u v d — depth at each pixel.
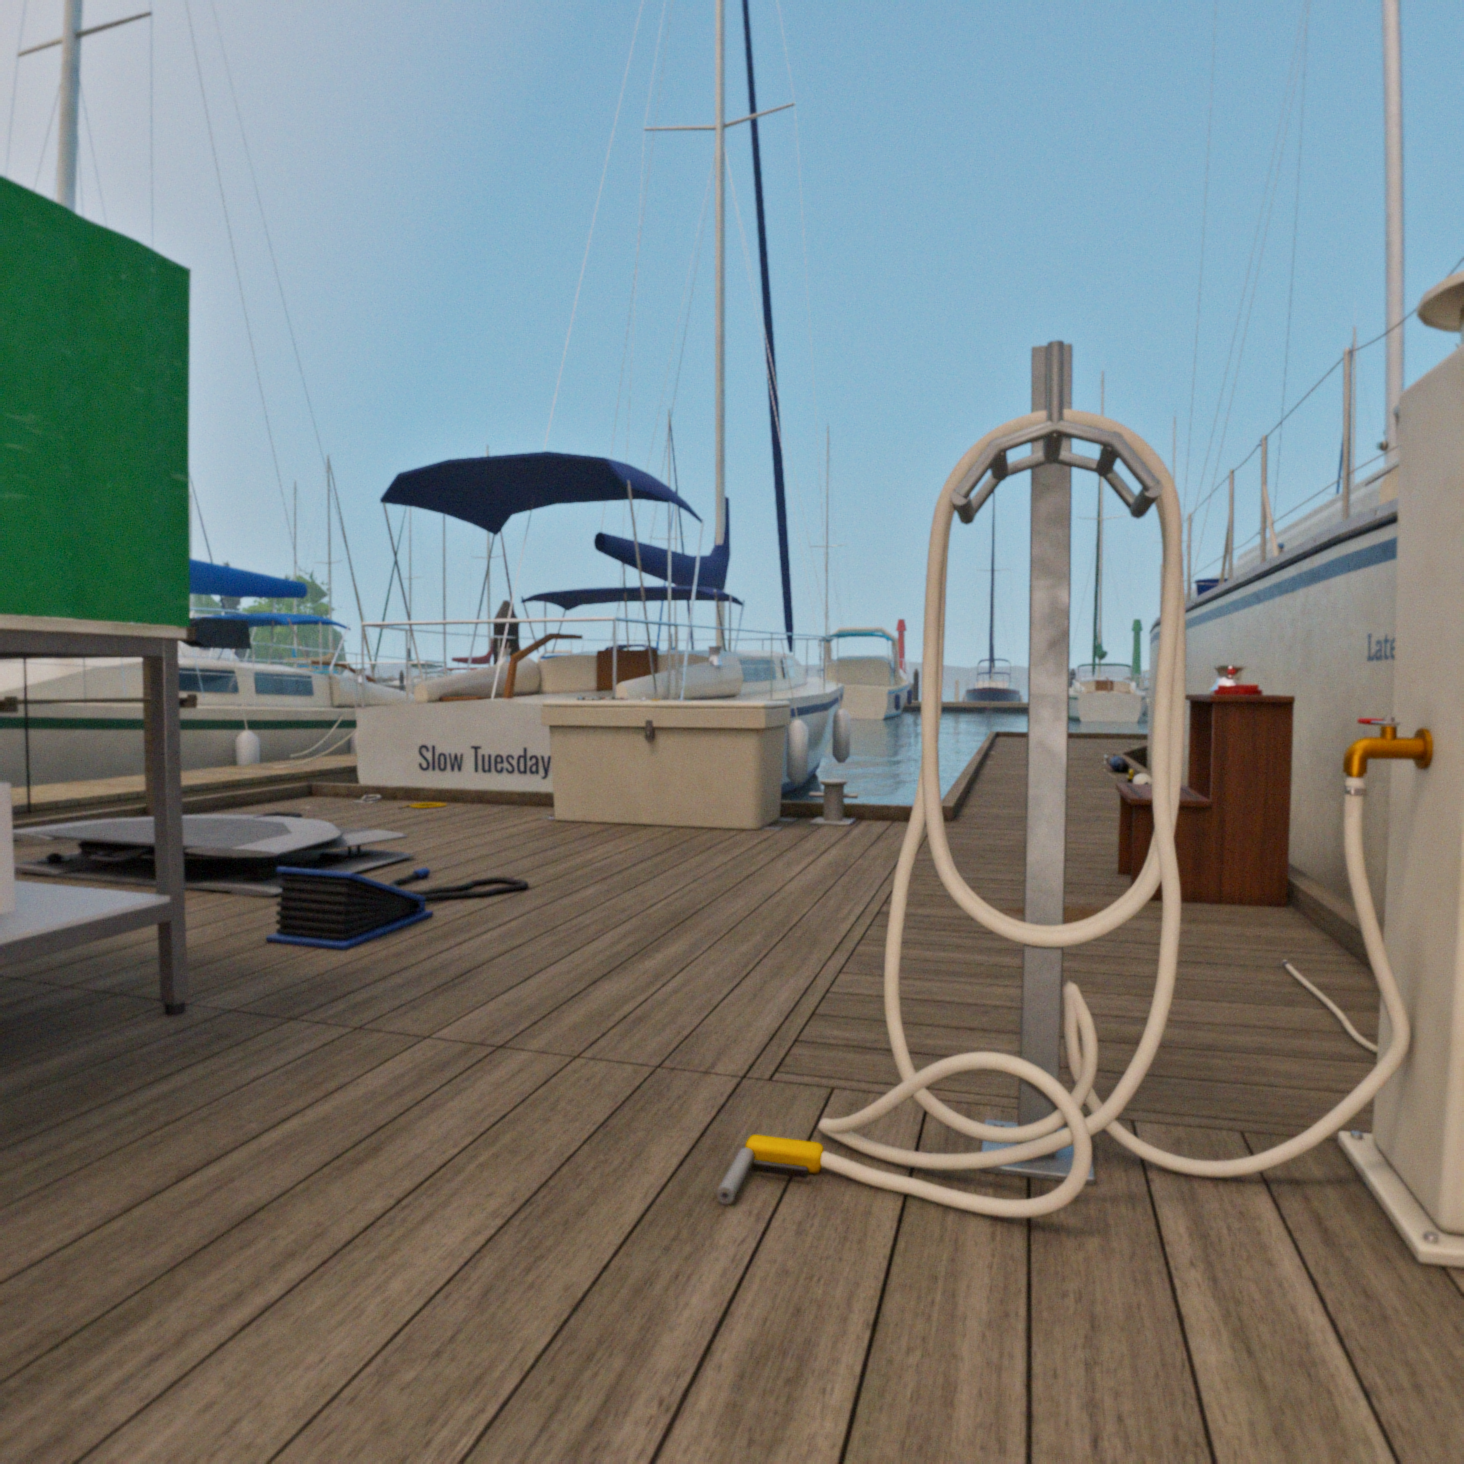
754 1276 1.015
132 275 1.641
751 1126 1.373
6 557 1.450
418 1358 0.880
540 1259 1.043
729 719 4.200
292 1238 1.073
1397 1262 1.016
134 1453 0.750
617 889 2.990
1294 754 3.443
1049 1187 1.197
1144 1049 1.098
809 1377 0.860
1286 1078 1.524
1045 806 1.240
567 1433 0.790
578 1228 1.106
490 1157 1.274
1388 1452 0.751
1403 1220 1.064
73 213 1.535
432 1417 0.805
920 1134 1.378
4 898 1.626
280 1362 0.868
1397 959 1.186
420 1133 1.341
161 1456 0.749
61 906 1.685
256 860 3.378
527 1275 1.013
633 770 4.363
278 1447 0.765
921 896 2.899
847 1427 0.803
